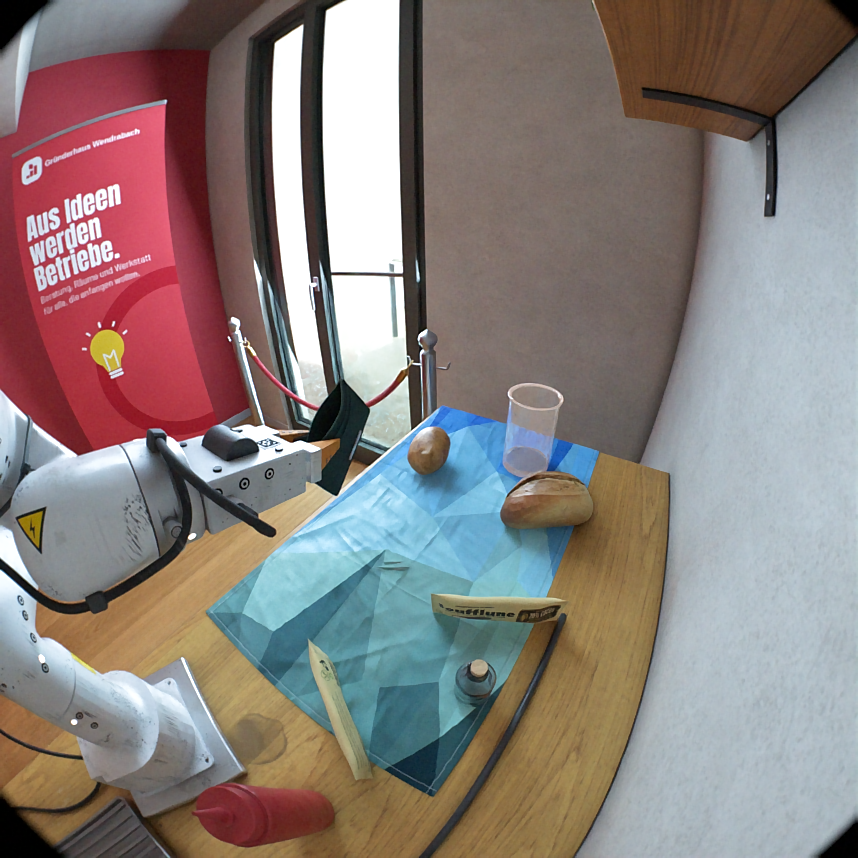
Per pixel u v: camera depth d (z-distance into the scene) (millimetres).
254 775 196
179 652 305
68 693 95
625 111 313
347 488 600
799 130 113
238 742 226
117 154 766
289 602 399
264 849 118
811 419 159
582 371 1090
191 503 164
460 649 354
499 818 178
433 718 281
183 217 1584
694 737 138
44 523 84
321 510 552
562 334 1067
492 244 1037
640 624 357
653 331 900
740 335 349
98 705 119
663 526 496
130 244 1079
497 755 237
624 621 365
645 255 808
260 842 78
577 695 291
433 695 305
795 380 192
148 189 993
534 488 488
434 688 312
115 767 101
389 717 280
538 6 486
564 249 928
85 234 869
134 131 754
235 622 361
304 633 363
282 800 128
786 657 100
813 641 84
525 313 1100
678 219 703
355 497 579
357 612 395
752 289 309
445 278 1187
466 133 868
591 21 458
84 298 1020
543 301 1047
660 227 744
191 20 603
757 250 286
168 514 149
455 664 337
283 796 135
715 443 385
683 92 200
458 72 747
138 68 709
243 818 86
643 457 1058
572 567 449
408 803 195
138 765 117
